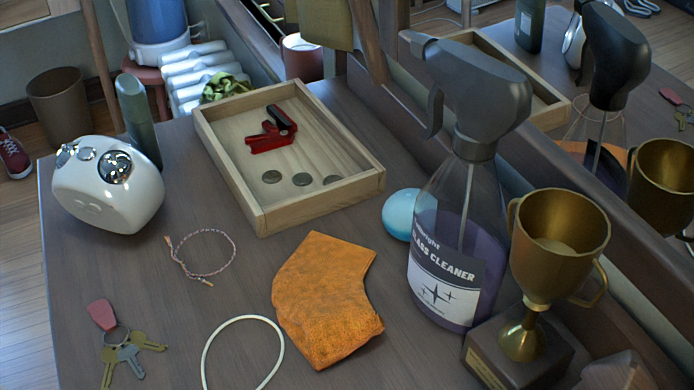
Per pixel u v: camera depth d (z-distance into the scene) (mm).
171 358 517
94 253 618
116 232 634
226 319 553
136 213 596
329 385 498
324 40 829
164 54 1576
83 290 577
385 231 644
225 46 1631
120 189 578
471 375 503
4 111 2274
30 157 2171
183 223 655
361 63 811
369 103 821
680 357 464
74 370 502
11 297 1629
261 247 626
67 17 2197
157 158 707
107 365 506
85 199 587
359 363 516
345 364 515
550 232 432
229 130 776
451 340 533
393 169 726
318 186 687
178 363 514
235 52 1764
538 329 464
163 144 771
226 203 680
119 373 503
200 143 771
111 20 2297
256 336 538
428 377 503
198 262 609
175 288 582
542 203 416
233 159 727
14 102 2285
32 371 1434
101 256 614
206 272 599
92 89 2419
